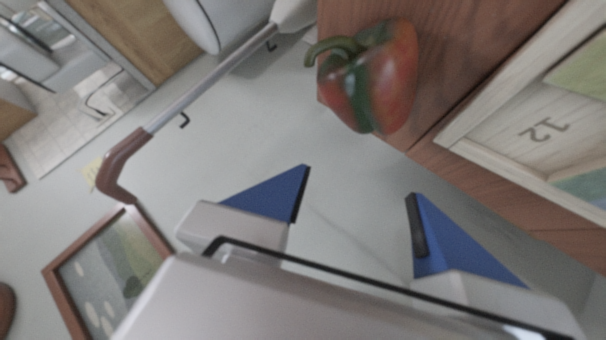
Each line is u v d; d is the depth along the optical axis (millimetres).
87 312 606
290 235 649
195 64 995
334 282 589
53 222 735
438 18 119
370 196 676
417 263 61
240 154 779
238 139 806
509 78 109
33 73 694
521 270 562
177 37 890
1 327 594
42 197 779
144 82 887
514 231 601
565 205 143
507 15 100
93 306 611
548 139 125
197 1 599
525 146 138
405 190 674
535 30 99
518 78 107
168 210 716
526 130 129
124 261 655
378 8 137
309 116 820
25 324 614
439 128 180
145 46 821
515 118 129
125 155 366
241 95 893
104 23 692
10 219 755
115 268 648
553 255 570
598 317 489
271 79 915
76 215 738
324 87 139
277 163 751
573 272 551
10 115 875
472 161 183
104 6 669
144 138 375
